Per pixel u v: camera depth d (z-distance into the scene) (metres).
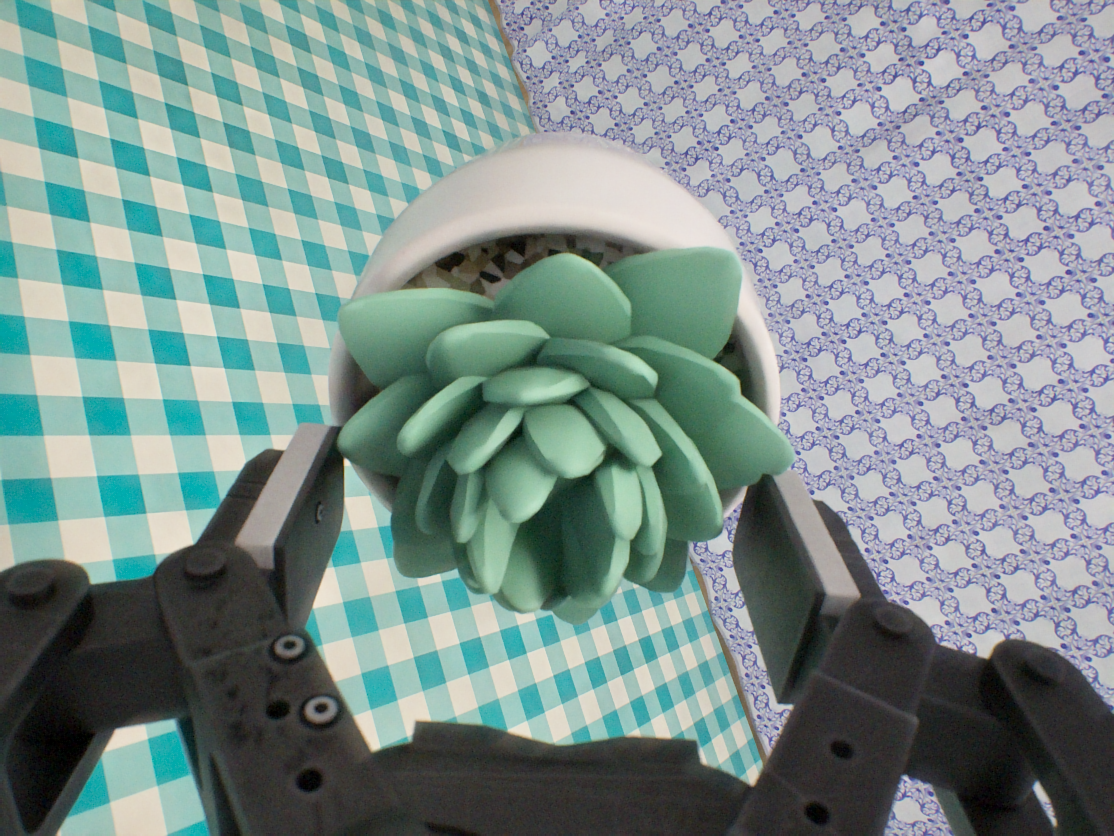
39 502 0.450
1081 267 0.796
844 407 0.924
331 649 0.561
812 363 0.947
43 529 0.446
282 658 0.084
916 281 0.876
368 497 0.643
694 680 0.911
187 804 0.448
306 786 0.074
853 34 0.918
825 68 0.939
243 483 0.128
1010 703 0.099
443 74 1.015
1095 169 0.783
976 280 0.848
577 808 0.079
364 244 0.763
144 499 0.499
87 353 0.507
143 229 0.576
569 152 0.146
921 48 0.878
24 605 0.092
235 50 0.728
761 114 0.985
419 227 0.135
